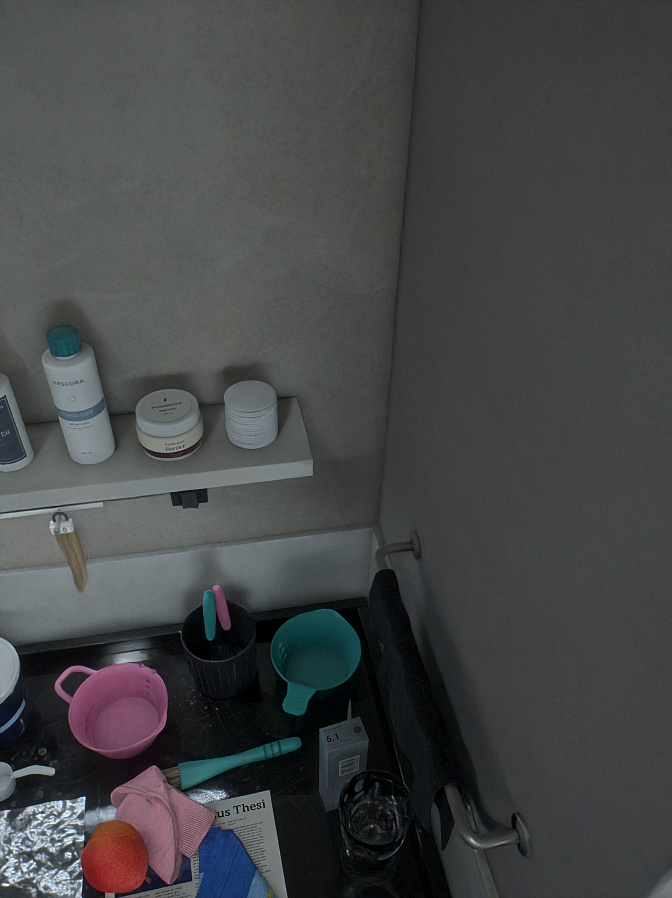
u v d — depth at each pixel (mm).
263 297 775
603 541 414
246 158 676
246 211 710
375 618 819
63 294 729
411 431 806
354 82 650
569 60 389
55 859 856
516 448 523
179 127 647
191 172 675
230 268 746
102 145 644
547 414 467
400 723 724
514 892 632
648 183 334
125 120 634
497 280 522
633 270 355
